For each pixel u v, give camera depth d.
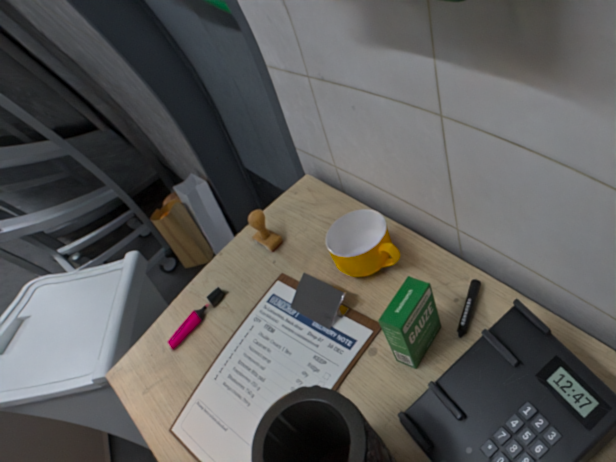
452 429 0.562
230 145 1.444
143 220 1.424
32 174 1.797
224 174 1.509
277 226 0.765
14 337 0.888
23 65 1.805
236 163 1.531
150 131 1.588
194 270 1.695
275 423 0.451
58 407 0.862
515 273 0.691
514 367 0.569
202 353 0.644
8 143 1.899
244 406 0.600
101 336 0.879
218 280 0.712
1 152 1.129
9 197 1.710
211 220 1.610
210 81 1.165
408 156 0.624
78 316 0.908
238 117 1.240
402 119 0.565
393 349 0.609
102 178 1.253
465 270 0.710
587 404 0.538
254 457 0.427
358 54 0.502
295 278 0.707
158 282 1.674
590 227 0.522
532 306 0.680
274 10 0.516
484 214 0.626
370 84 0.541
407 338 0.573
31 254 1.764
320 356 0.637
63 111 1.946
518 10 0.344
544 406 0.548
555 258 0.606
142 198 1.964
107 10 1.021
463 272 0.708
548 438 0.533
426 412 0.575
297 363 0.632
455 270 0.710
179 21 1.002
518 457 0.538
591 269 0.578
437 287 0.696
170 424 0.586
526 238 0.611
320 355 0.638
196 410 0.594
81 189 1.761
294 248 0.738
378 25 0.443
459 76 0.451
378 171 0.703
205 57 1.064
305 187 0.812
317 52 0.540
